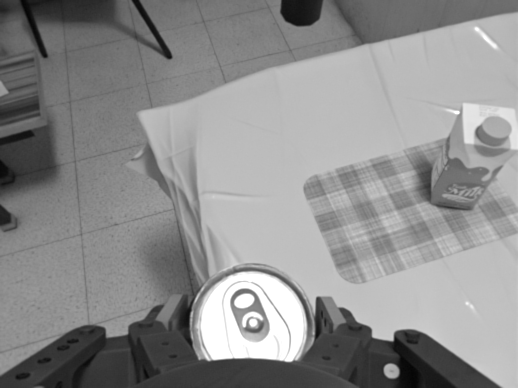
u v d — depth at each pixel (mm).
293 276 538
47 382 117
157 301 1294
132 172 1547
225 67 1816
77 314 1281
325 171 620
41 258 1382
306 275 539
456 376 121
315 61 721
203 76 1793
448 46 736
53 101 1747
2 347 1238
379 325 505
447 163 521
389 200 591
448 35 741
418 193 595
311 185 608
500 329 498
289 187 610
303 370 69
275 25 1949
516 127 478
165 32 1950
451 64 724
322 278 537
